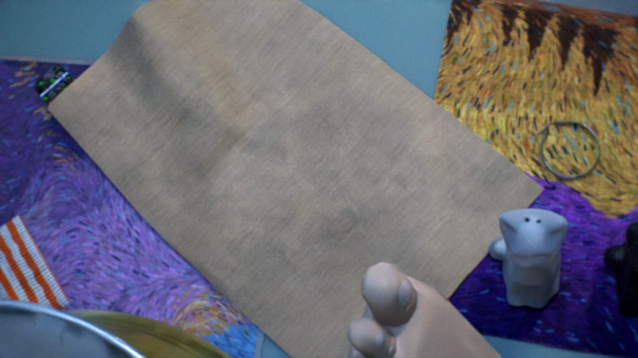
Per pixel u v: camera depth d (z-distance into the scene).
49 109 0.832
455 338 0.575
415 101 0.813
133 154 0.824
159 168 0.819
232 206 0.805
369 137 0.810
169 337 0.661
